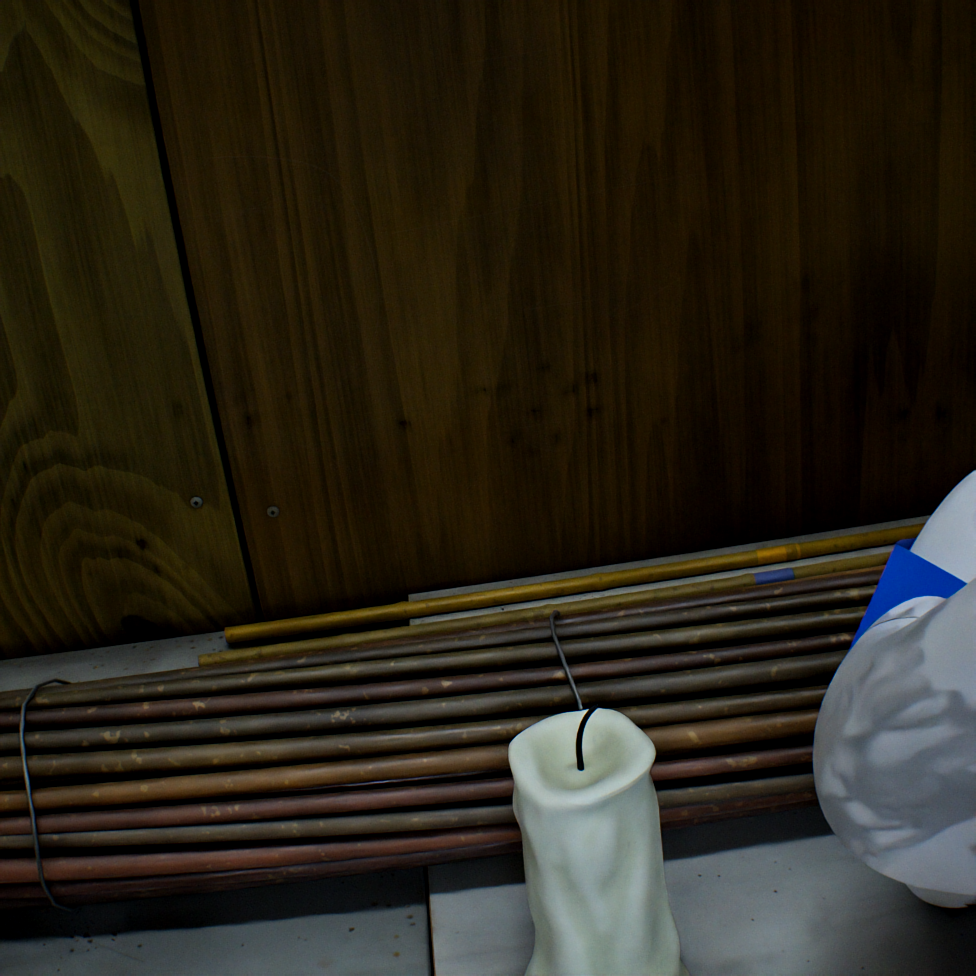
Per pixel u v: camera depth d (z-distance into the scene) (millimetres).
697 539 701
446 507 680
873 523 707
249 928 471
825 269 642
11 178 587
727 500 693
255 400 645
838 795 293
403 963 445
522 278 631
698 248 632
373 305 630
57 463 650
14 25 558
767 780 445
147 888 453
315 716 444
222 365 636
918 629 263
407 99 590
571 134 603
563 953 372
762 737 437
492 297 634
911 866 285
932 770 257
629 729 369
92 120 580
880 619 310
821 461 688
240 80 579
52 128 580
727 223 628
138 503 664
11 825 437
